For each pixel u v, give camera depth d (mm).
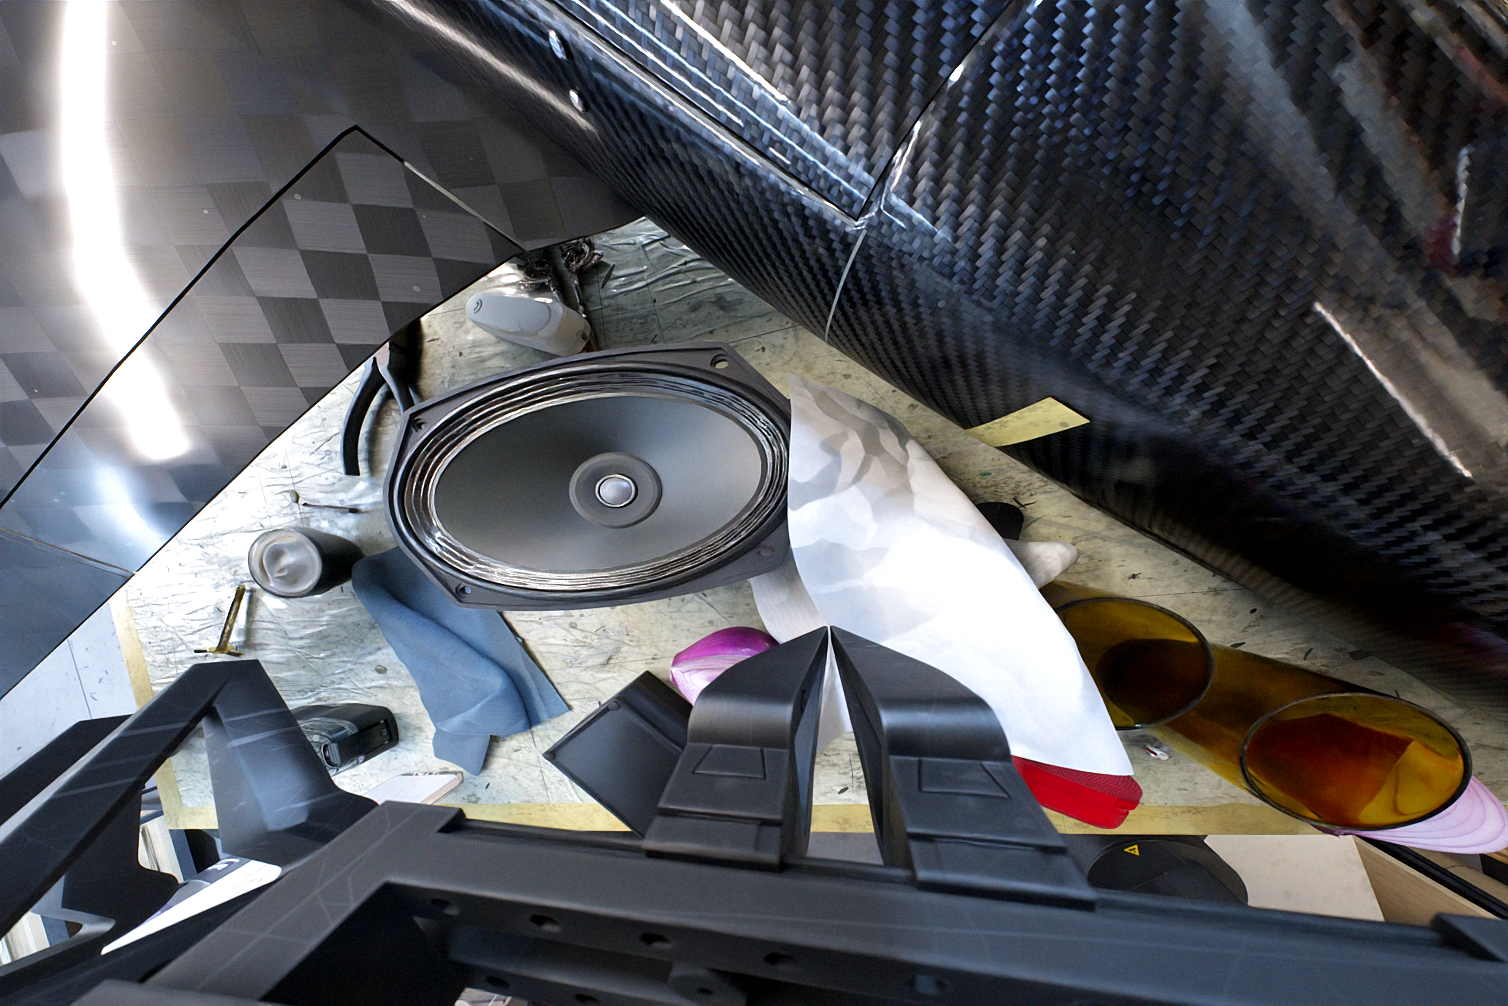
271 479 296
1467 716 196
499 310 235
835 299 124
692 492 175
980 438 163
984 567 139
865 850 401
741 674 76
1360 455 89
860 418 165
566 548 182
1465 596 105
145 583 322
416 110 132
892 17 72
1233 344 84
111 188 133
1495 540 91
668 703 242
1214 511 123
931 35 72
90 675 1524
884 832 65
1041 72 71
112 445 157
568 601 168
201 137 130
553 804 277
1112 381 99
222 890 196
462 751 278
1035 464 158
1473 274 73
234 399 157
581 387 162
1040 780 149
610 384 160
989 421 143
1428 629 124
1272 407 89
